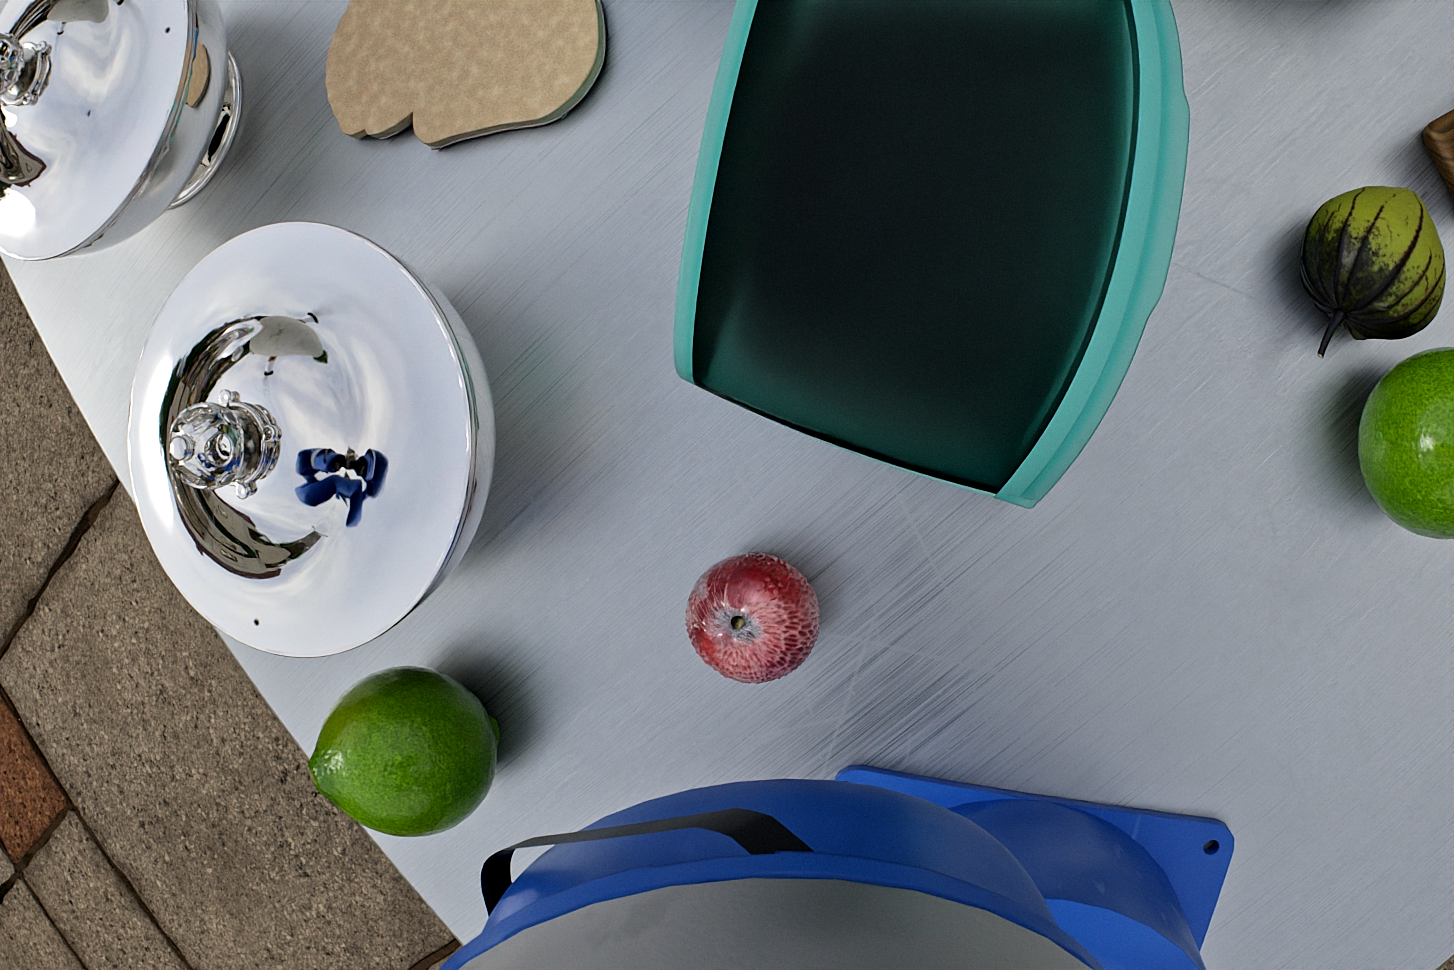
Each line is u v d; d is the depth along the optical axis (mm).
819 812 120
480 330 337
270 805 1511
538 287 333
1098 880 257
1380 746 296
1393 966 297
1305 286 278
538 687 342
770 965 68
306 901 1514
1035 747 316
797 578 302
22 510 1574
